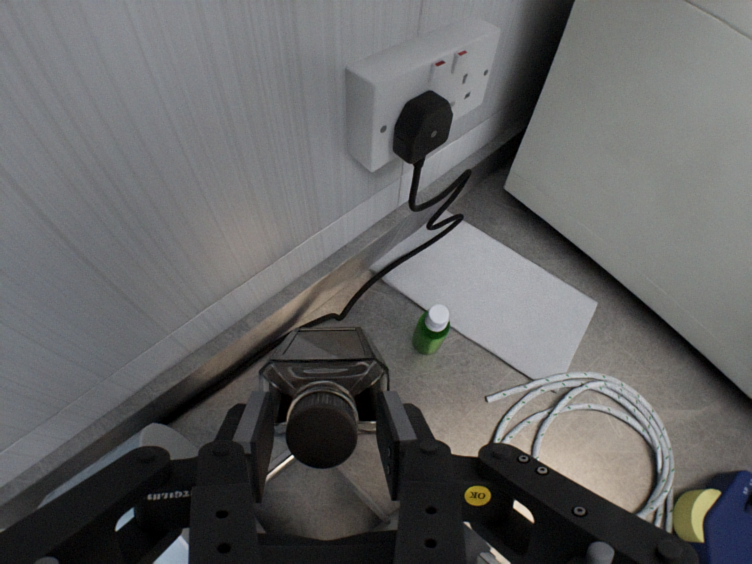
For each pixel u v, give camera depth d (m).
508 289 0.471
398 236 0.484
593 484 0.333
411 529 0.058
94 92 0.153
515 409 0.380
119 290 0.239
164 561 0.153
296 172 0.300
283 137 0.266
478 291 0.469
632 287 0.445
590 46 0.335
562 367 0.409
